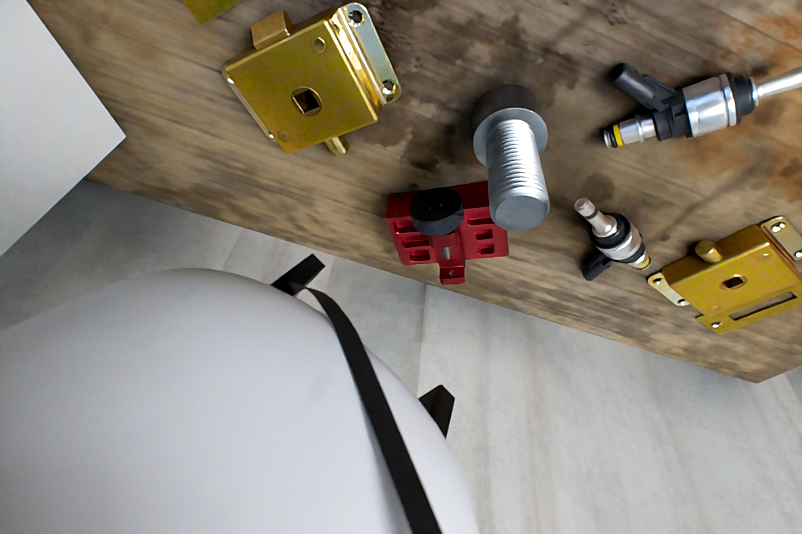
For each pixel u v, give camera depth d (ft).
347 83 0.536
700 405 1.087
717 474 0.975
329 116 0.573
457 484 0.183
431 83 0.573
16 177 0.521
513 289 0.885
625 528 0.865
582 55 0.527
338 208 0.763
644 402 1.107
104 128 0.647
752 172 0.624
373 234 0.804
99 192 0.820
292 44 0.507
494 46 0.529
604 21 0.496
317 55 0.513
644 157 0.624
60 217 0.759
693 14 0.482
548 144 0.624
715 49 0.506
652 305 0.879
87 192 0.811
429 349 0.851
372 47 0.540
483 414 0.799
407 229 0.704
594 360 1.142
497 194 0.452
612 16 0.492
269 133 0.654
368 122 0.574
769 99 0.544
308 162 0.693
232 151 0.692
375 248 0.833
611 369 1.143
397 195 0.716
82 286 0.718
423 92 0.584
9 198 0.512
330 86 0.541
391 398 0.174
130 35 0.565
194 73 0.596
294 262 1.007
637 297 0.864
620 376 1.138
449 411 0.282
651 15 0.487
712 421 1.056
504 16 0.503
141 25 0.553
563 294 0.881
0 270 0.667
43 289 0.676
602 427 1.009
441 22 0.515
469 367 0.857
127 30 0.560
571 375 1.080
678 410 1.084
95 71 0.609
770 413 1.088
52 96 0.570
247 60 0.527
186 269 0.190
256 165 0.708
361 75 0.544
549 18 0.500
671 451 1.020
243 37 0.552
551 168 0.654
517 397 0.851
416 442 0.168
